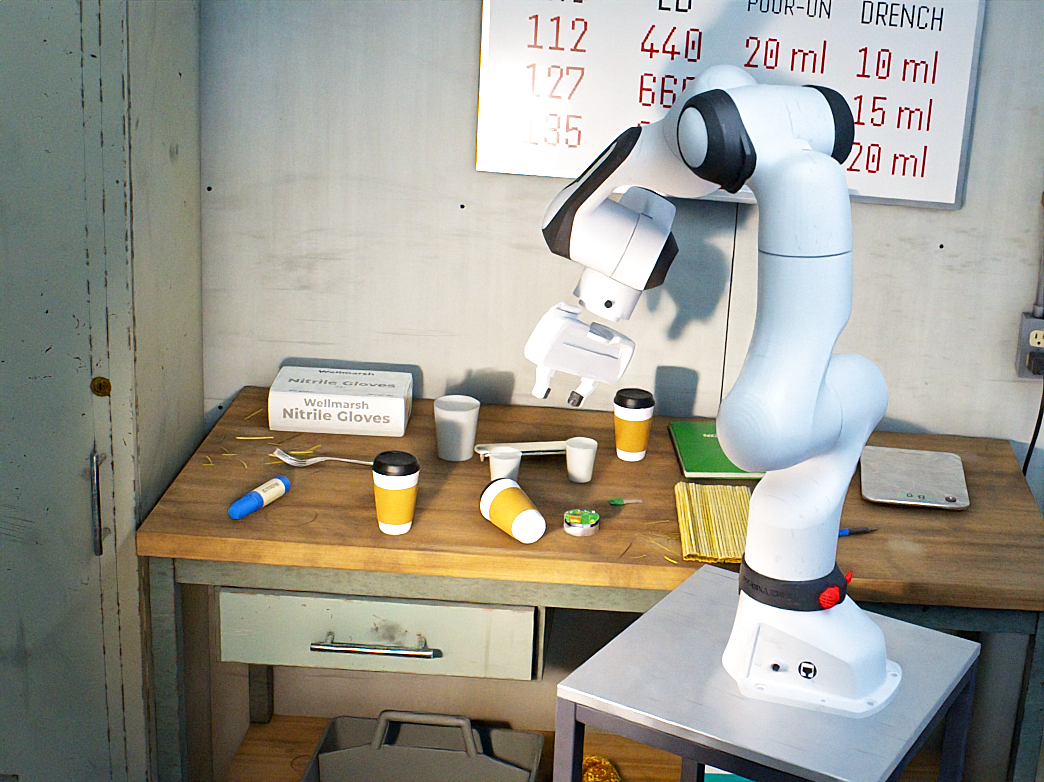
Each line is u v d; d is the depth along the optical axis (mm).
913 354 2870
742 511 2496
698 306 2813
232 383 2790
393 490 2285
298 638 2318
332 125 2671
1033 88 2744
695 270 2794
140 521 2488
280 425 2616
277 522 2314
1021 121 2759
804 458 1910
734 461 1889
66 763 2581
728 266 2796
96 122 2282
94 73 2261
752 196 2691
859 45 2683
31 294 2348
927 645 2150
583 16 2634
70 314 2362
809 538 1960
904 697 2019
